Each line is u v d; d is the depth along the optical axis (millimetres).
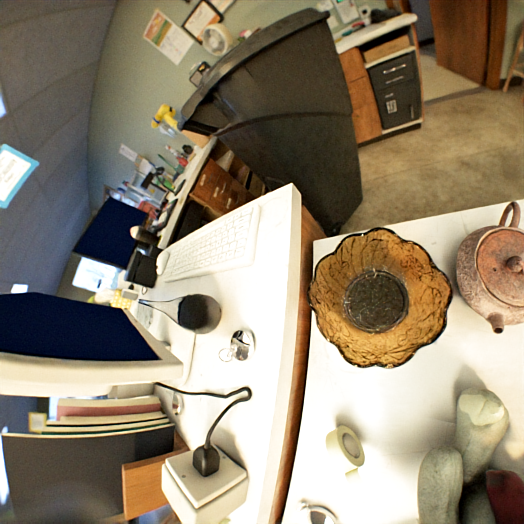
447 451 53
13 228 777
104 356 106
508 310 67
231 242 316
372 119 958
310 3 458
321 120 560
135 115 1332
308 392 205
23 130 451
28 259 1203
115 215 888
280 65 350
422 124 902
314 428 174
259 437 155
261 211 324
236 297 280
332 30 609
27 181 762
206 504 80
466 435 56
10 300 118
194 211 1067
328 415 173
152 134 1611
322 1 430
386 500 71
